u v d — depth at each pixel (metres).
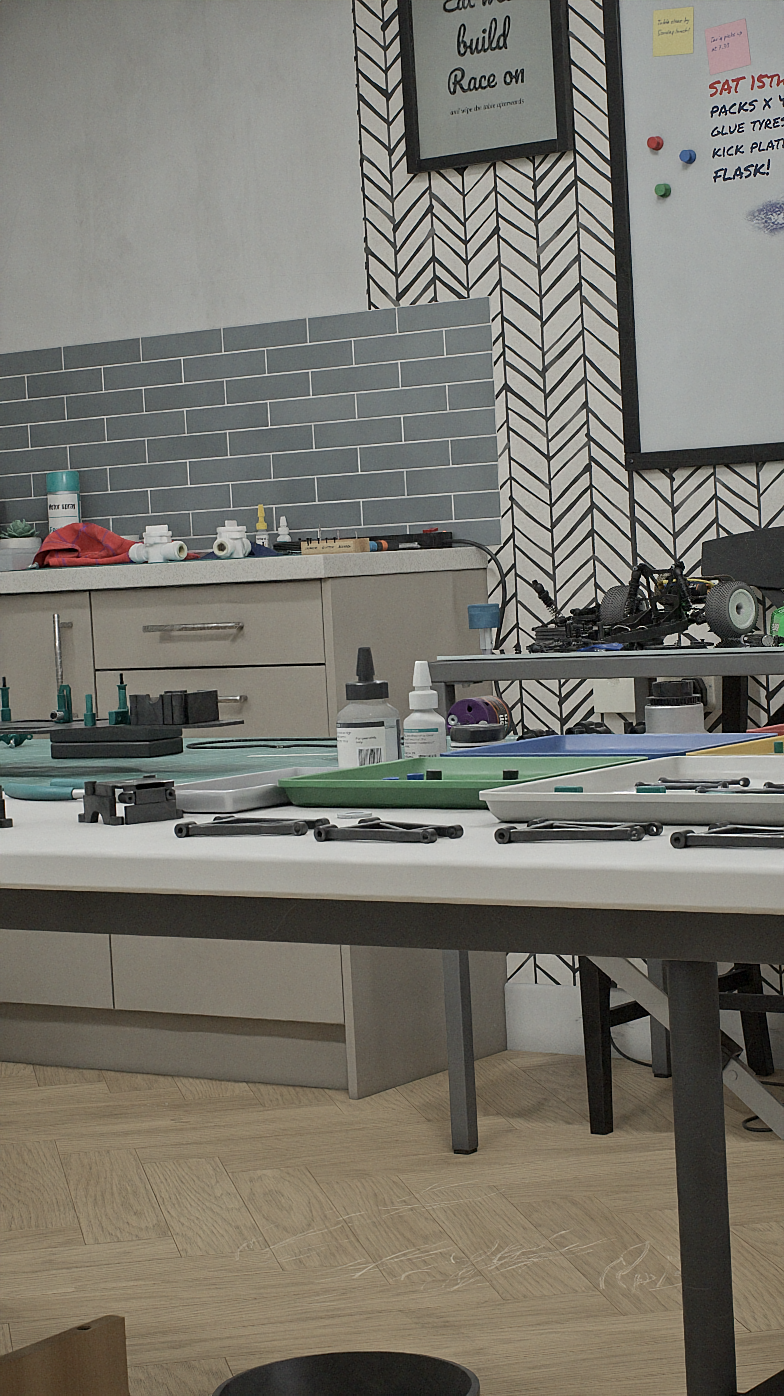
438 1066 4.675
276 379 5.059
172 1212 3.758
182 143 5.150
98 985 4.782
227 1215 3.724
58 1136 4.310
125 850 1.419
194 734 4.620
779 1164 3.855
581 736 1.871
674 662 3.766
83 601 4.740
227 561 4.526
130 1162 4.092
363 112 4.911
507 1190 3.784
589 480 4.697
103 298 5.286
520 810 1.447
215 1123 4.347
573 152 4.670
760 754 1.619
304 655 4.477
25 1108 4.553
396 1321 3.161
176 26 5.139
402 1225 3.616
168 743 2.098
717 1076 1.336
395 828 1.406
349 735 1.751
